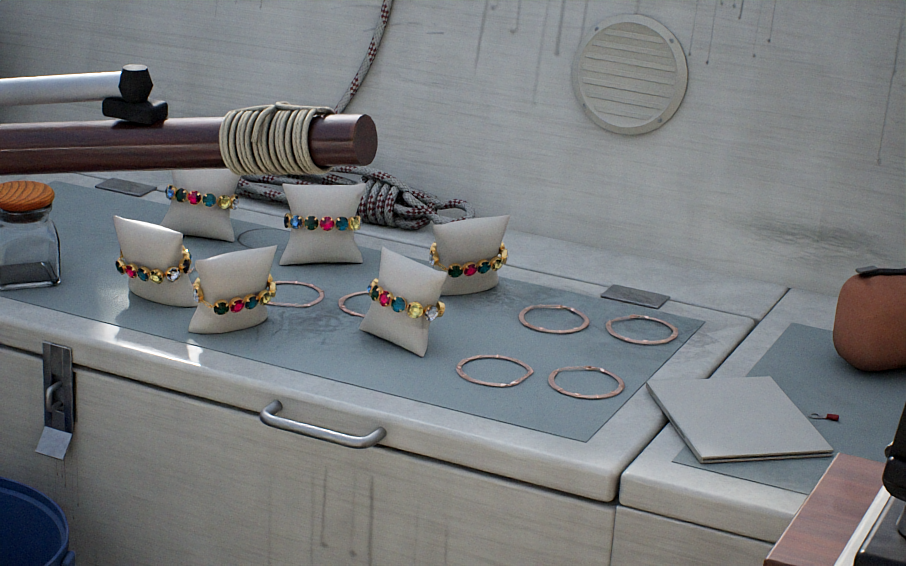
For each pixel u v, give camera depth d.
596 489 1.581
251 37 2.184
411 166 2.136
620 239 2.050
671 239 2.027
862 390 1.745
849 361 1.772
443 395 1.689
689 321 1.878
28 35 2.280
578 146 2.056
